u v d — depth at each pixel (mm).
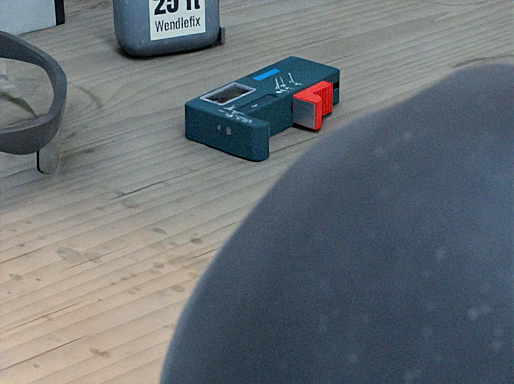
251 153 801
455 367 119
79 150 813
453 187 128
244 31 999
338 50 969
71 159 802
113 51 958
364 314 125
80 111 864
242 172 791
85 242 714
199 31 947
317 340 127
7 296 664
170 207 750
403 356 120
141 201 756
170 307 658
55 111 753
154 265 694
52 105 759
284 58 953
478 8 1055
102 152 811
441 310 121
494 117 136
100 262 695
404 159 136
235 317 137
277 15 1031
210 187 773
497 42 989
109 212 744
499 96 140
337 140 151
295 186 146
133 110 867
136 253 704
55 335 634
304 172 148
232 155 811
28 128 727
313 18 1027
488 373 118
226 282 143
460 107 141
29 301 661
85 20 1013
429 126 139
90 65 934
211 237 721
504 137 130
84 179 779
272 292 132
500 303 120
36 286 673
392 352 120
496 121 134
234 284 141
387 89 906
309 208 138
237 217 742
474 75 149
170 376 145
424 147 136
